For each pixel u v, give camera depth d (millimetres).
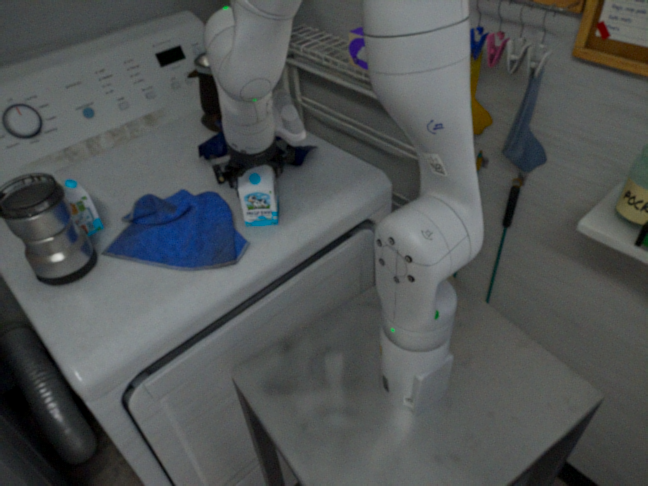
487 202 1148
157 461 954
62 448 1400
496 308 1304
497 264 1191
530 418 701
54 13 1243
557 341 1202
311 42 1212
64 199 793
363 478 653
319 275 1010
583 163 930
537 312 1203
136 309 800
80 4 1273
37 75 1081
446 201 537
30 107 1076
